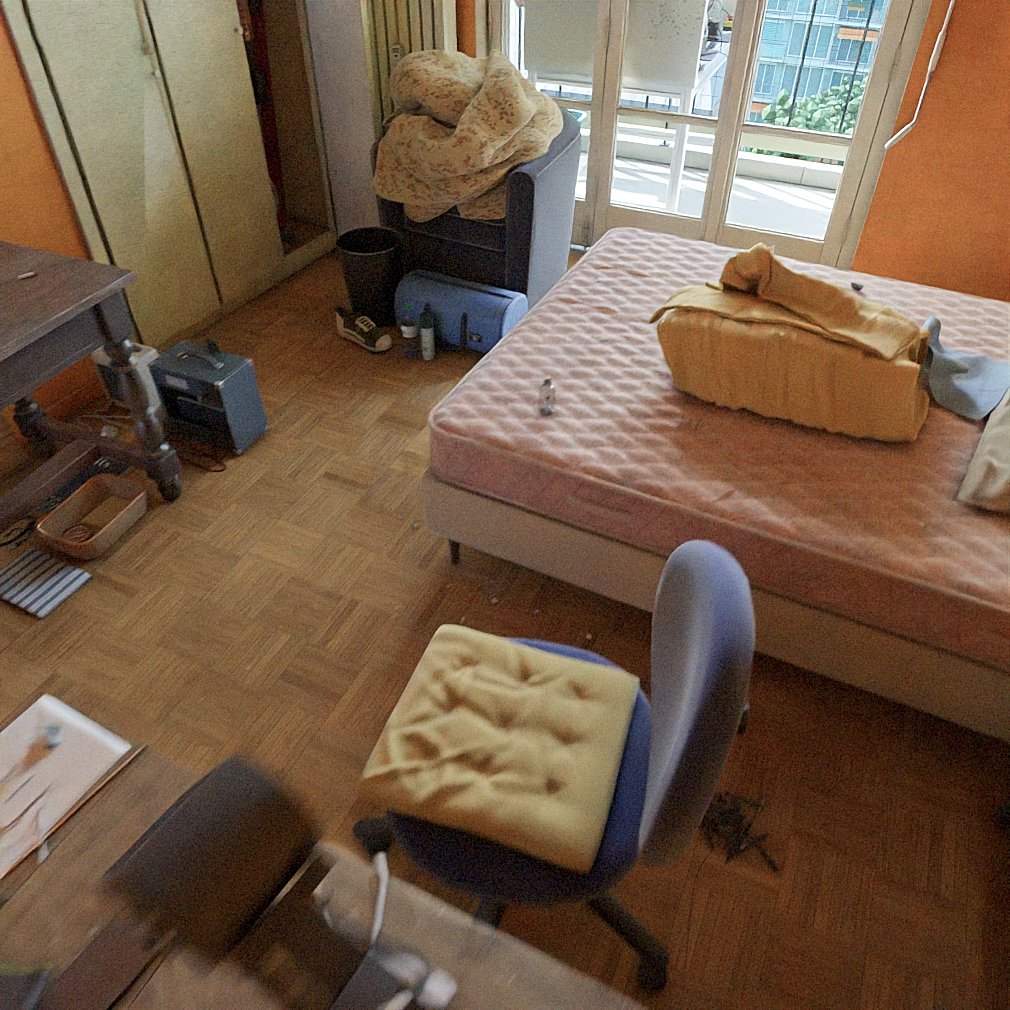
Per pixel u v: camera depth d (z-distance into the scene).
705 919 1.581
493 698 1.369
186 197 3.006
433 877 1.232
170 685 2.000
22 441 2.737
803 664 1.847
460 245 3.228
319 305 3.489
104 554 2.346
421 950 0.872
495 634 2.123
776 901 1.606
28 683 2.003
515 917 1.585
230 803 0.397
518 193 2.938
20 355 1.874
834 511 1.713
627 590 1.969
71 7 2.390
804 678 2.015
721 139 3.323
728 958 1.526
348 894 0.917
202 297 3.239
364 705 1.957
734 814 1.746
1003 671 1.608
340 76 3.269
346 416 2.866
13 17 2.259
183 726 1.912
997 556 1.613
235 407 2.598
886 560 1.607
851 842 1.697
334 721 1.923
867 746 1.869
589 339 2.247
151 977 0.850
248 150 3.203
